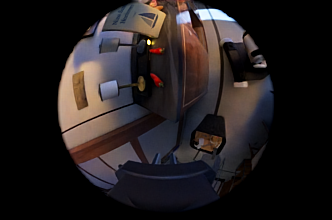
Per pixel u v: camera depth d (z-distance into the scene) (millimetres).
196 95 454
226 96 721
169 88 263
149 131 656
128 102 476
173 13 108
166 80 260
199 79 441
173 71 228
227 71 608
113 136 367
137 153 579
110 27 64
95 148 249
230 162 716
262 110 283
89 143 222
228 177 655
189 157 1522
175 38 172
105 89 198
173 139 1144
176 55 199
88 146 199
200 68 421
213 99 867
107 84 206
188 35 226
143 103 423
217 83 763
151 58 274
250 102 456
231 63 445
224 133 501
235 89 601
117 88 236
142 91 378
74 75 110
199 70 410
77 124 173
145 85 332
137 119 565
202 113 1042
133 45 236
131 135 496
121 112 448
